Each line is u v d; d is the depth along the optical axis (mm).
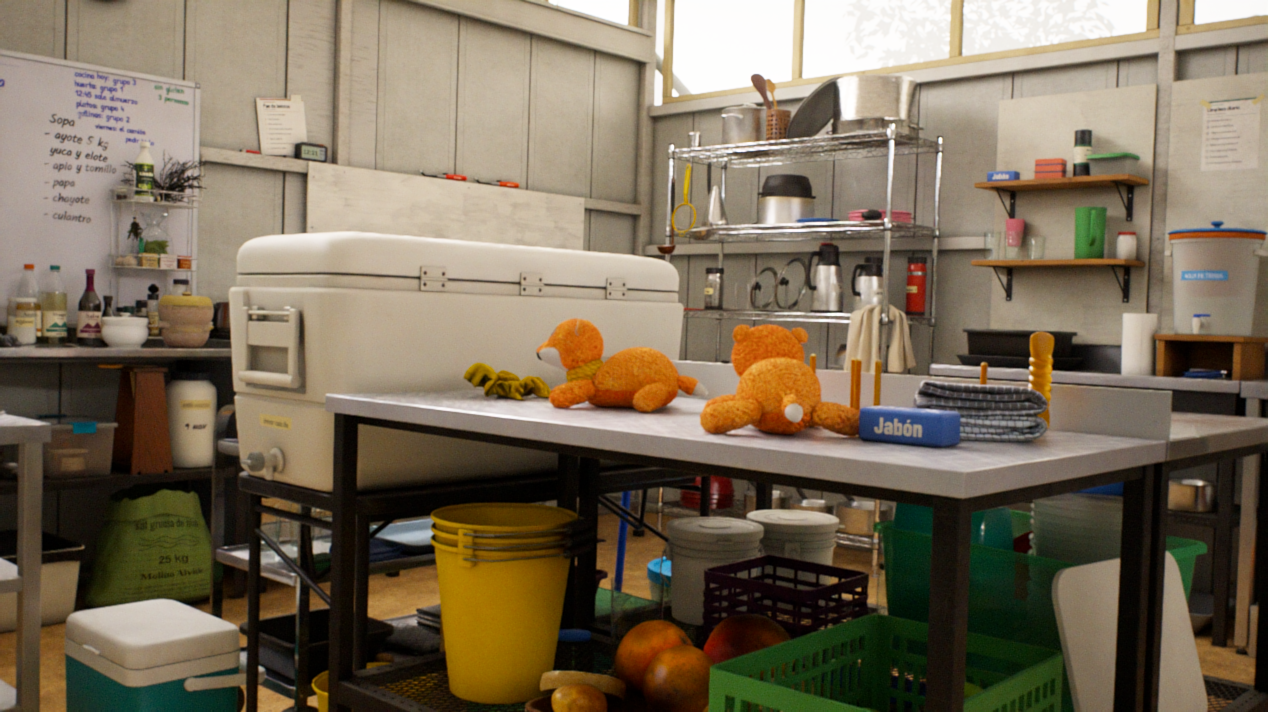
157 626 2602
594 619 2561
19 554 2559
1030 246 4954
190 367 4670
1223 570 4002
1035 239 4939
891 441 1527
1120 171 4698
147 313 4353
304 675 2695
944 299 5296
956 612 1284
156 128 4462
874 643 1883
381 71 5251
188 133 4553
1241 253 4156
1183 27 4551
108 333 4062
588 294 2620
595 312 2621
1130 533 1690
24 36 4167
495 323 2416
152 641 2485
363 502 2200
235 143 4764
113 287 4372
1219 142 4445
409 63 5358
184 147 4544
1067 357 4729
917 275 5187
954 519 1280
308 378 2216
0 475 3872
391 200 5247
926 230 5271
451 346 2340
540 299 2501
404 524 3296
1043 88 4979
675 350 2831
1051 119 4890
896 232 5461
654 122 6484
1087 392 1786
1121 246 4593
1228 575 4005
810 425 1738
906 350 4951
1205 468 4544
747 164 6049
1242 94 4390
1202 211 4488
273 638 2823
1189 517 4082
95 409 4407
